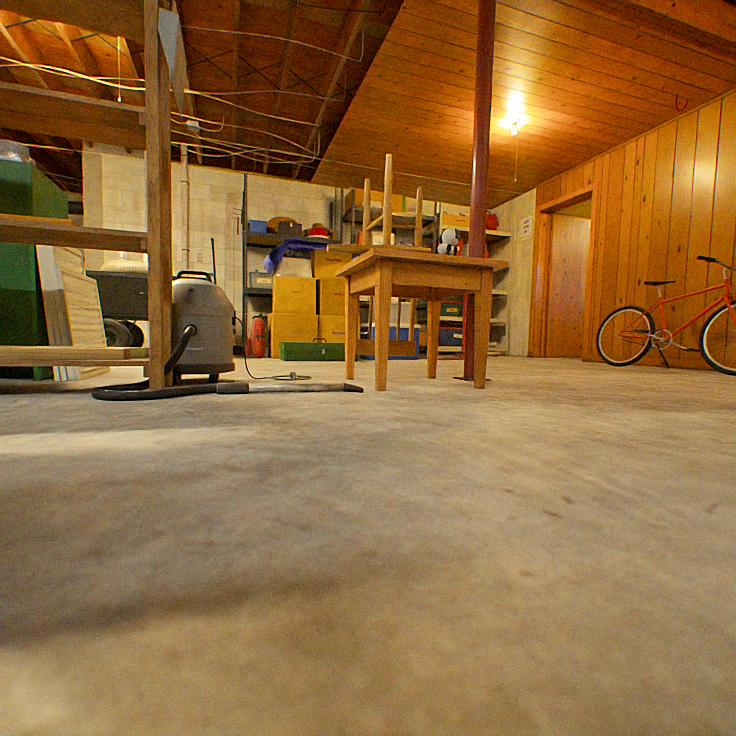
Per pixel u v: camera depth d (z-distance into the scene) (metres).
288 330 3.900
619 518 0.492
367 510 0.498
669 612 0.321
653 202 4.082
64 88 4.012
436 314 2.194
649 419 1.156
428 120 4.014
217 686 0.244
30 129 1.439
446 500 0.535
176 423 0.961
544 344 5.768
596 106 3.712
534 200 5.670
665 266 3.962
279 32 3.238
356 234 5.941
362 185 5.756
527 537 0.439
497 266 1.714
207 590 0.335
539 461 0.721
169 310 1.591
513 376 2.505
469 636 0.290
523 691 0.245
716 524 0.482
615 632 0.297
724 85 3.372
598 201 4.684
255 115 4.466
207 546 0.405
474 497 0.548
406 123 4.080
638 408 1.352
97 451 0.720
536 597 0.336
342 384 1.589
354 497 0.538
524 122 4.010
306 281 3.947
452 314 5.861
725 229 3.483
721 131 3.511
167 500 0.514
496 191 5.866
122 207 4.975
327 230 5.396
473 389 1.779
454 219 5.762
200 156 4.989
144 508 0.489
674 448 0.835
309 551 0.400
